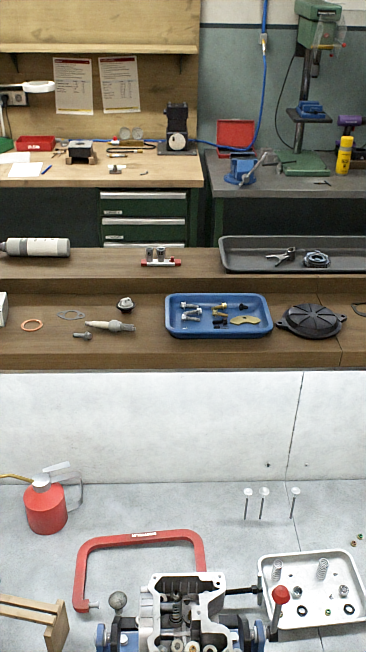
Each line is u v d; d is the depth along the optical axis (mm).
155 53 3047
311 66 2792
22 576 1000
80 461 1137
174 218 2871
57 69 3075
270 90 3208
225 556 1040
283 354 803
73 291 922
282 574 1010
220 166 3090
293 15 2995
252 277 919
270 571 1014
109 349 798
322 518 1114
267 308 855
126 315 873
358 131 3354
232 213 3624
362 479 1198
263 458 1150
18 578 996
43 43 3000
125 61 3065
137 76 3110
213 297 888
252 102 3242
